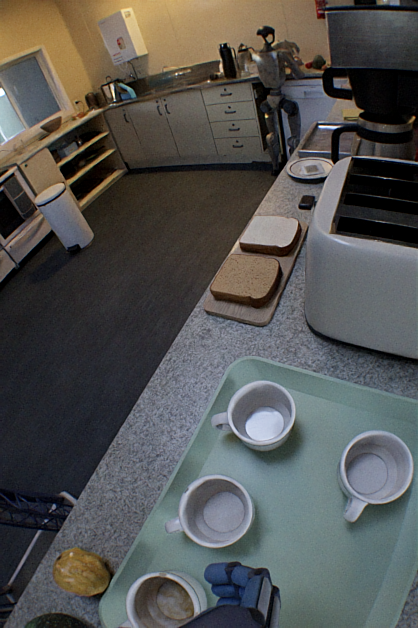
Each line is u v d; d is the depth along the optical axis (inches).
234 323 20.93
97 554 13.12
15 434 60.80
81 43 110.66
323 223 13.89
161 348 66.45
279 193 30.13
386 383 15.43
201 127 108.19
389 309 13.49
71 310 83.28
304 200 17.32
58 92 118.45
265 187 99.18
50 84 114.55
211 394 17.99
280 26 79.45
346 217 13.80
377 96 16.35
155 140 122.38
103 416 58.94
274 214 27.88
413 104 14.64
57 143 120.15
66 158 114.12
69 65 115.55
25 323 85.84
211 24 87.59
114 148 133.12
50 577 12.44
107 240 102.72
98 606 11.17
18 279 104.82
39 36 95.67
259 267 21.72
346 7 11.70
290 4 71.16
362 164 17.42
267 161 110.46
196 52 100.00
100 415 59.25
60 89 116.79
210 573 5.93
